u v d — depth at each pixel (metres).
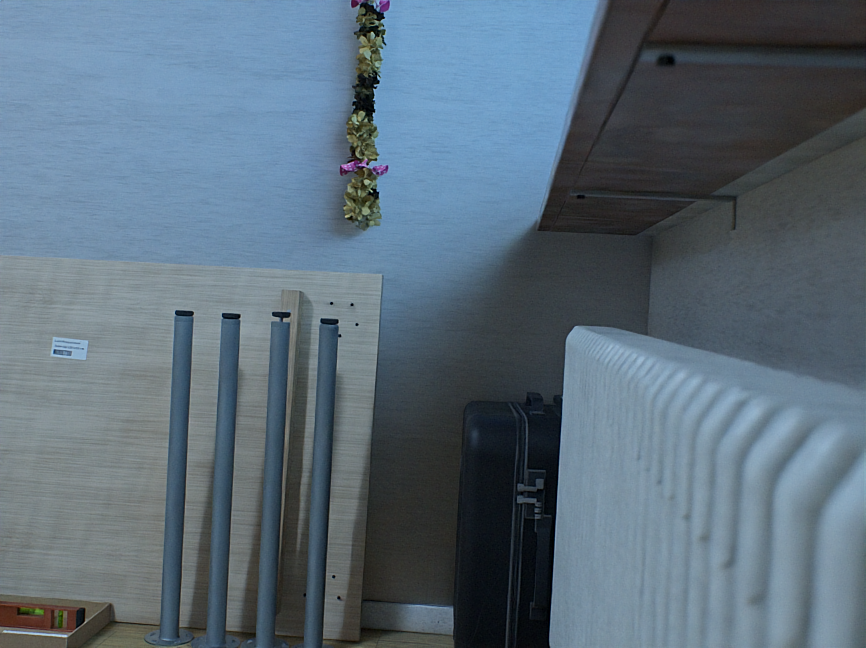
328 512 2.110
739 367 0.703
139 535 2.256
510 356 2.264
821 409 0.398
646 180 1.266
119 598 2.248
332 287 2.268
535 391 2.261
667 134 0.927
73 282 2.317
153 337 2.291
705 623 0.499
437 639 2.246
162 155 2.323
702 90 0.735
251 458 2.251
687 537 0.551
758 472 0.395
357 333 2.254
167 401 2.276
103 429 2.283
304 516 2.231
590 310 2.247
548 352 2.256
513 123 2.253
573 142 1.001
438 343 2.277
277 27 2.295
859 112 0.790
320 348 2.094
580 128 0.919
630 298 2.239
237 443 2.256
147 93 2.323
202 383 2.273
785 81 0.693
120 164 2.332
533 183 2.252
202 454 2.260
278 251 2.304
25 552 2.274
